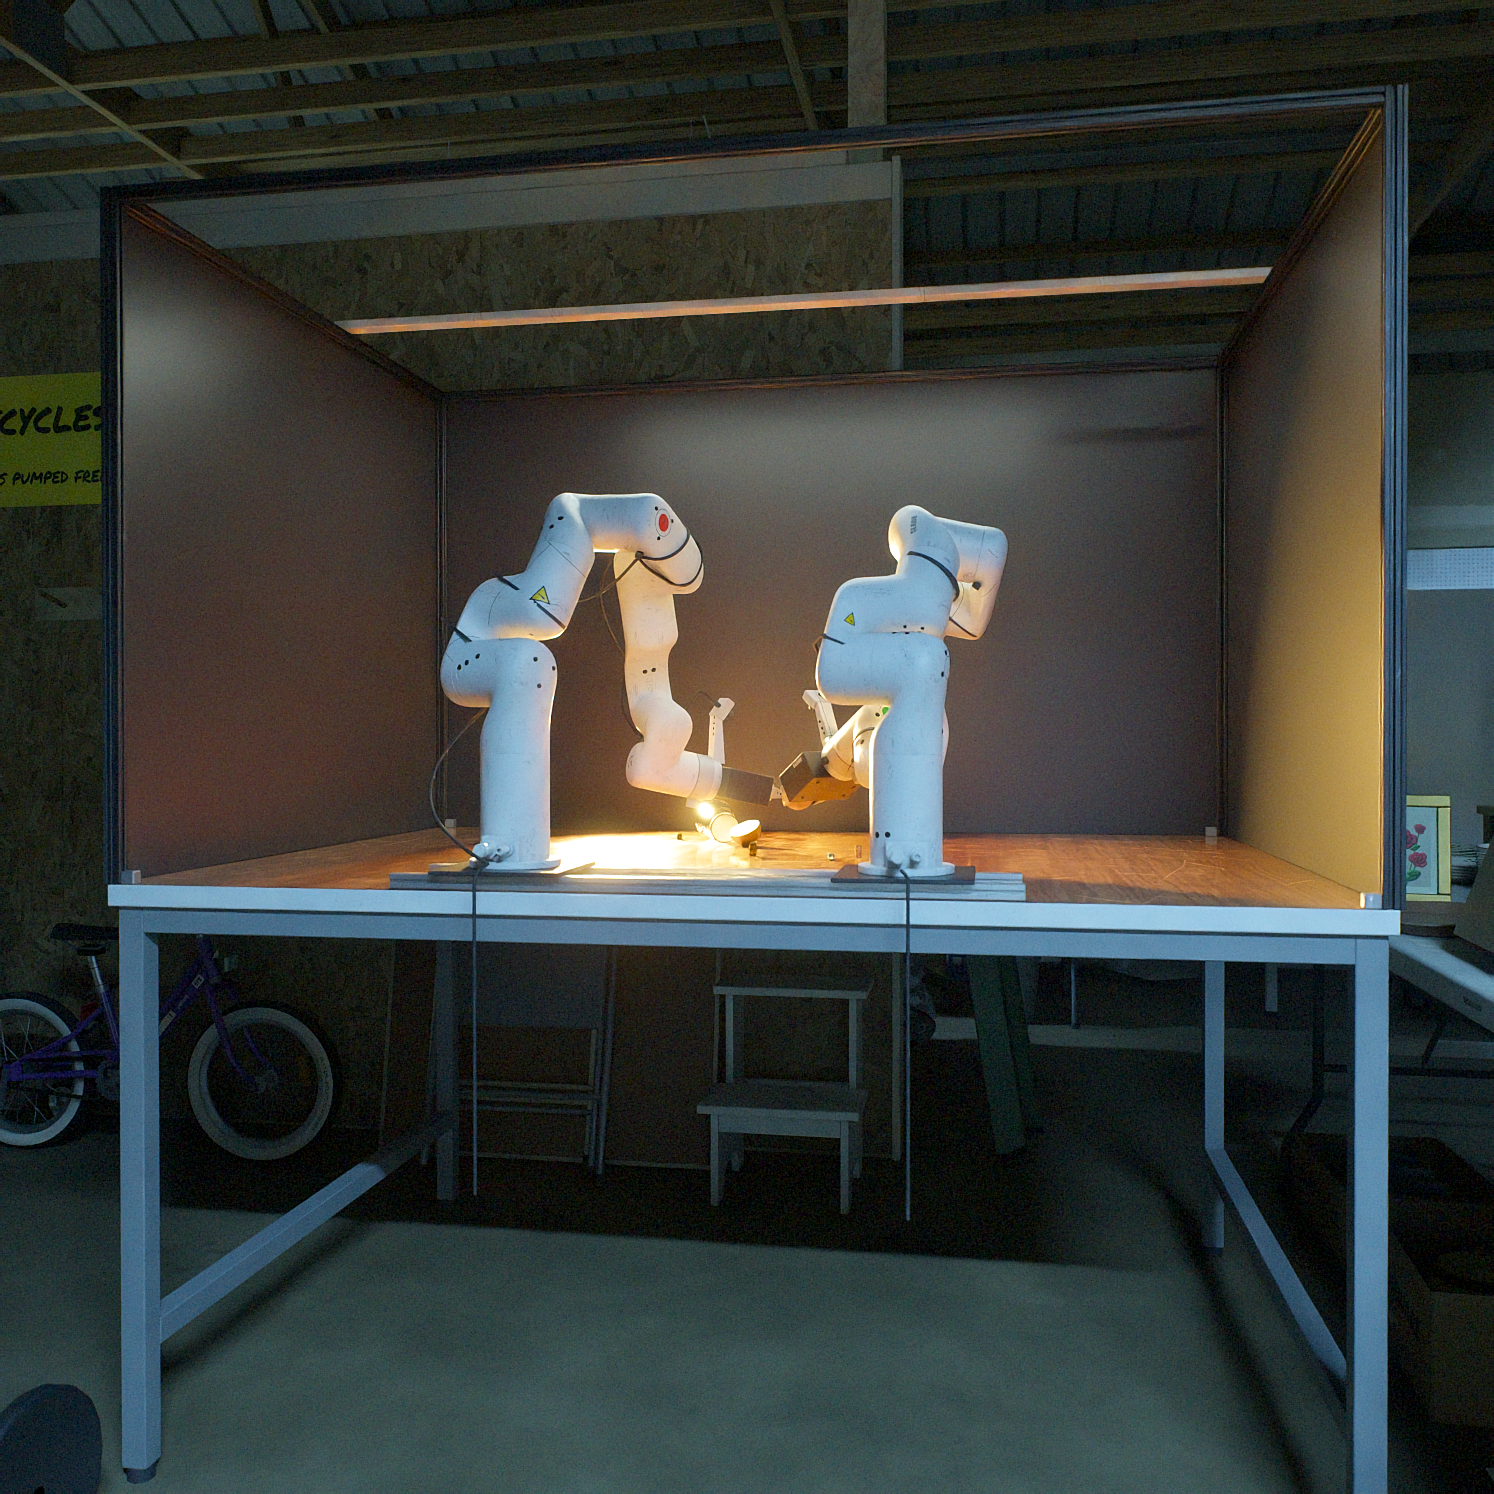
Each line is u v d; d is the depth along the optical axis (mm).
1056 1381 2189
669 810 2939
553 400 2976
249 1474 1917
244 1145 3298
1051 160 5412
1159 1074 4156
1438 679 3597
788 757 2893
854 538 2864
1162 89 4816
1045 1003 5250
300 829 2413
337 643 2551
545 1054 3341
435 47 4255
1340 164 1788
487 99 6874
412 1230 2858
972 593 2025
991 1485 1886
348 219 3542
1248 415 2507
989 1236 2820
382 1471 1924
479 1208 2990
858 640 1765
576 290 3452
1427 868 2408
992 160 5411
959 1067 4246
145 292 1967
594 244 3443
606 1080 3172
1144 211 7384
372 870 2065
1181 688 2752
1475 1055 3604
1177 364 2728
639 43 6477
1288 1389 2161
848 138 1693
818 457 2876
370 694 2688
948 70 4560
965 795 2829
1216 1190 2704
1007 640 2811
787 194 3333
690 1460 1952
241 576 2221
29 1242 2793
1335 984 5639
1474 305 7256
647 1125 3270
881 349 3314
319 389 2482
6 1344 2326
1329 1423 2055
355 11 6390
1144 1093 3937
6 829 3763
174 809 2038
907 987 1636
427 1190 3108
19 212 7922
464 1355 2283
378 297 3550
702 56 4407
